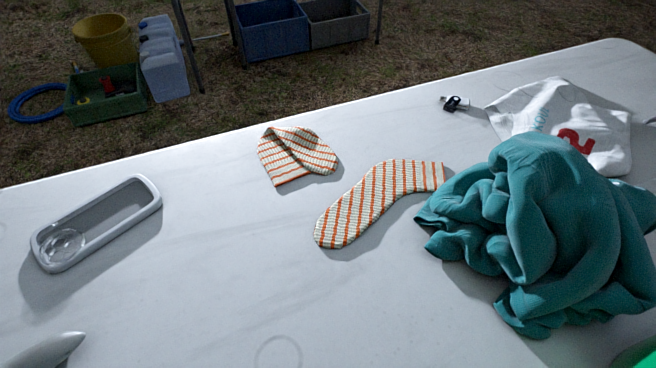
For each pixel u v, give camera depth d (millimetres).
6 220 502
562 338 391
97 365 379
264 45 2054
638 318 404
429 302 419
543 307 372
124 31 1889
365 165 562
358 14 2284
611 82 697
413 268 447
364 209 501
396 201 515
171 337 397
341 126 622
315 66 2087
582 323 382
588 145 562
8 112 1797
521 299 391
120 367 377
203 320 408
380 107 654
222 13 2548
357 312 413
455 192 475
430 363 376
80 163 1602
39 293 432
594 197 348
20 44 2293
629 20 2400
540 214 363
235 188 535
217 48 2231
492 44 2223
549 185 377
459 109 648
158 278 442
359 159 570
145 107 1798
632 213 373
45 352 359
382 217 498
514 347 386
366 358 380
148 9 2606
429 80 1982
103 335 399
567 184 364
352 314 411
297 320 407
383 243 471
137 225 494
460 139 597
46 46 2276
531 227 365
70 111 1677
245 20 2198
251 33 1977
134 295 429
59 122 1788
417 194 523
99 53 1869
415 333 396
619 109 643
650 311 409
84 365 379
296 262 455
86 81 1888
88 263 457
